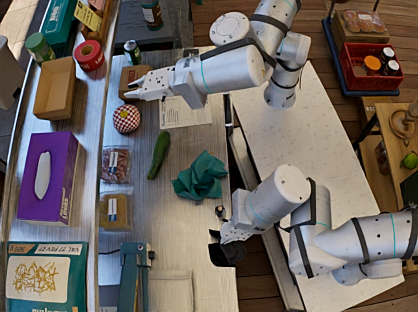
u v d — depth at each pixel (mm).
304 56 1283
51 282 667
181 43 1615
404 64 2595
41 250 724
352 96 2307
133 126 1368
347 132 2359
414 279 1954
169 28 1588
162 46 1969
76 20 1026
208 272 1189
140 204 1286
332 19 2582
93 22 951
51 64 882
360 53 2428
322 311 1293
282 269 1882
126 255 1110
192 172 1303
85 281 723
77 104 899
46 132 796
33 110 814
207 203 1284
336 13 2343
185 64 789
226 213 1269
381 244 671
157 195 1298
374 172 2063
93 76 933
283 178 755
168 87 824
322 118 1622
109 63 957
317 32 2715
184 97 802
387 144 1720
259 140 1584
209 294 1159
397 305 1898
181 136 1388
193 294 1160
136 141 1384
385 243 668
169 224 1256
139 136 1392
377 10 2836
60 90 884
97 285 739
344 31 2258
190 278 1123
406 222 664
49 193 735
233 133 2202
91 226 772
